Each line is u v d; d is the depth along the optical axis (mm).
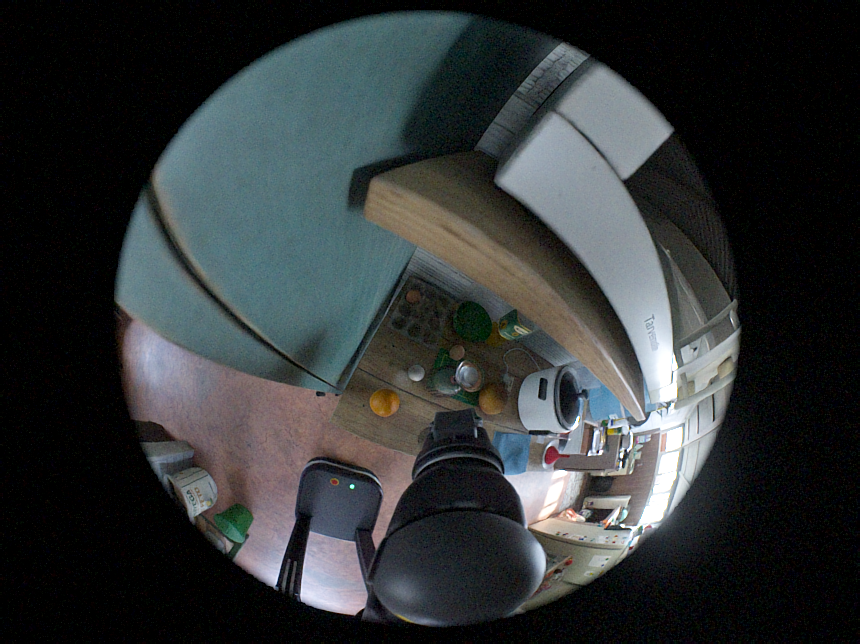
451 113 72
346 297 151
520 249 67
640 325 66
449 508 56
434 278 605
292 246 50
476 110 95
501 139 215
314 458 753
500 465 95
